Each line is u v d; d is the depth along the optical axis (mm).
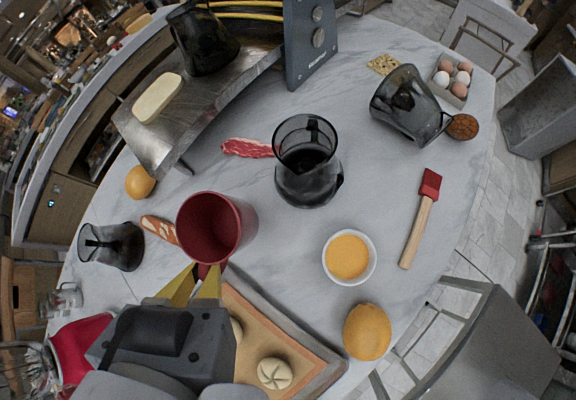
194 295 296
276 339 270
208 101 277
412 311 251
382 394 289
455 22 748
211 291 149
